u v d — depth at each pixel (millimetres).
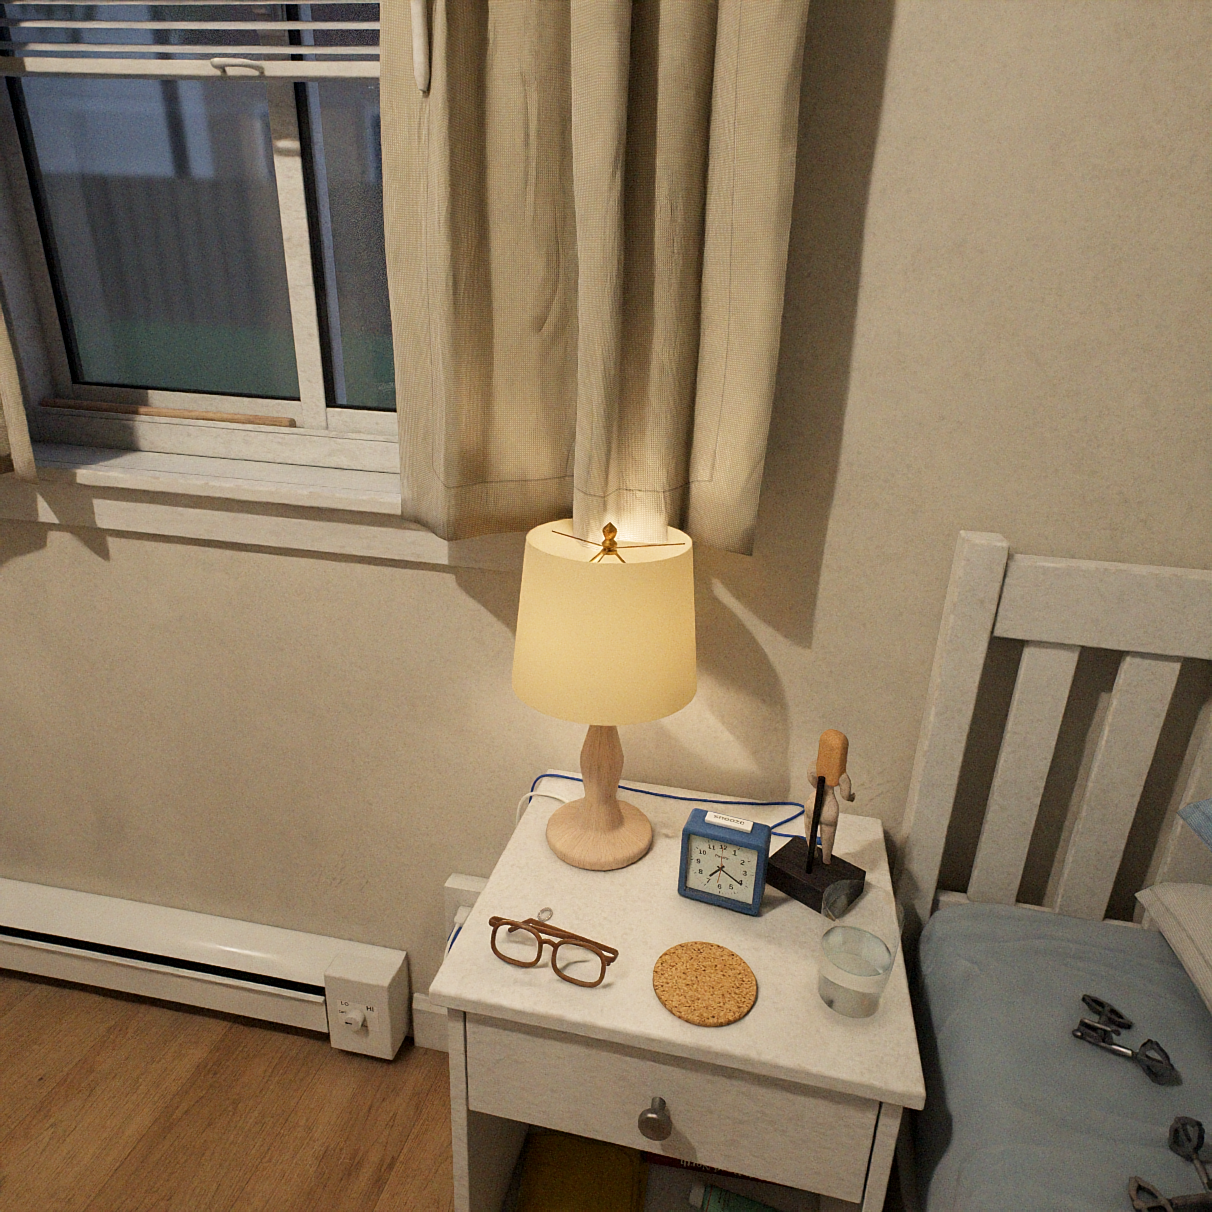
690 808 1065
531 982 789
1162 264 809
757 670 1044
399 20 791
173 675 1246
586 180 778
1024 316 848
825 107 821
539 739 1150
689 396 899
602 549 868
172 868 1390
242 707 1240
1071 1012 833
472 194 813
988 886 1027
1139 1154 700
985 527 926
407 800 1237
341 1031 1340
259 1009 1363
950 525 933
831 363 900
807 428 929
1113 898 1050
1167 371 839
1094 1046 797
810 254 868
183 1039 1397
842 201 846
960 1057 788
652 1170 1094
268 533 1109
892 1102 706
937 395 890
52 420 1257
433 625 1122
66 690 1301
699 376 892
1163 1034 815
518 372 887
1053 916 966
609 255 786
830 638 1009
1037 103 786
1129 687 907
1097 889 997
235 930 1382
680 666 850
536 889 911
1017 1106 733
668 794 1093
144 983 1400
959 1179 714
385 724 1196
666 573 806
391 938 1342
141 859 1398
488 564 1057
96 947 1427
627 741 1121
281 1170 1200
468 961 811
